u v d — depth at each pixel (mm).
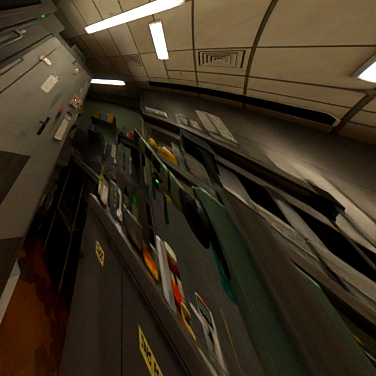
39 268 2611
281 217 2311
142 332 859
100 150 3637
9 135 1338
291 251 1097
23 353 1940
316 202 1329
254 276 649
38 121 1560
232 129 2319
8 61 874
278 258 623
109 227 1036
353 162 2038
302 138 2180
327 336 573
